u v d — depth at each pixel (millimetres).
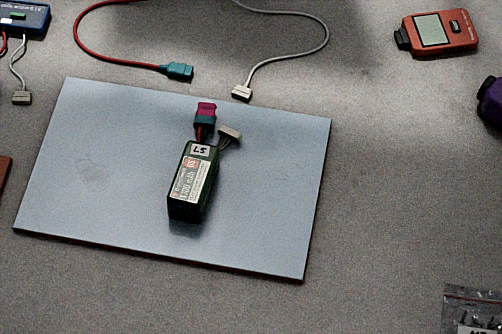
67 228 1107
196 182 1091
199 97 1200
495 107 1162
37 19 1259
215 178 1133
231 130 1158
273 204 1123
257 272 1080
